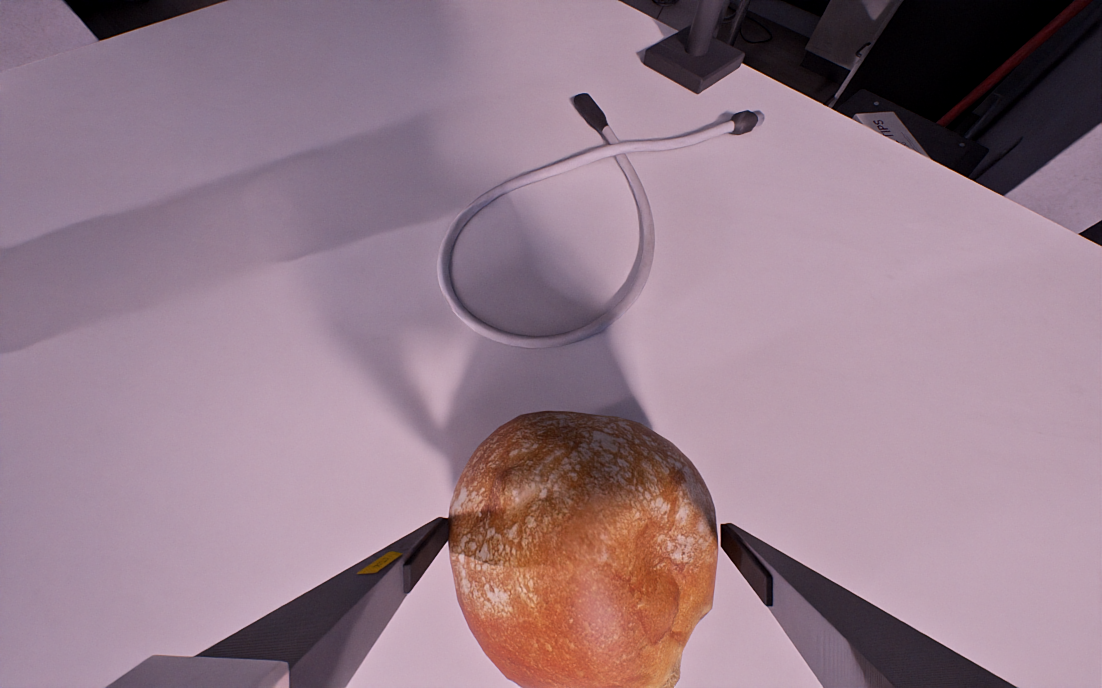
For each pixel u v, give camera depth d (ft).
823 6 6.365
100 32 6.350
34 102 0.929
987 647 0.493
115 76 0.982
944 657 0.219
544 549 0.351
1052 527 0.559
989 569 0.533
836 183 0.869
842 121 0.971
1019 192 1.484
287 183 0.829
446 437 0.596
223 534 0.530
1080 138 1.306
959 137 2.374
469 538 0.405
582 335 0.659
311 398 0.618
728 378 0.651
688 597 0.388
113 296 0.694
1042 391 0.654
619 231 0.791
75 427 0.589
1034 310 0.728
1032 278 0.762
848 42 5.654
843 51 5.754
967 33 3.475
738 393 0.639
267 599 0.498
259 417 0.603
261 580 0.507
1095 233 4.869
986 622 0.505
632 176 0.833
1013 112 3.315
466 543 0.407
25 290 0.695
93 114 0.914
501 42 1.095
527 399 0.626
